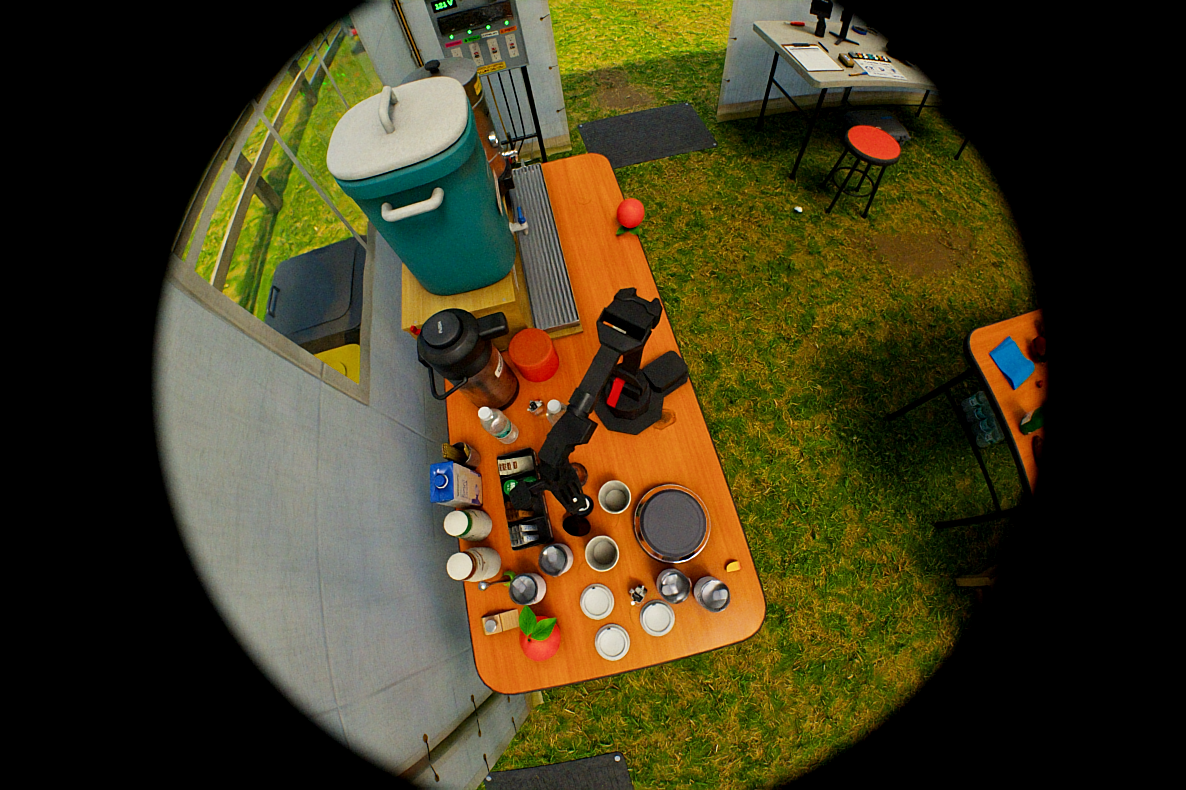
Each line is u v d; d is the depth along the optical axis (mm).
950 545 1522
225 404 511
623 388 1021
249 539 495
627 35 3369
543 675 881
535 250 1341
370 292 1044
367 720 586
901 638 1403
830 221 2257
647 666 874
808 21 2015
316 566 616
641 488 1040
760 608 901
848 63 1743
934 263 2102
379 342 1040
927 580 1480
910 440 1725
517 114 2394
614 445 1092
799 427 1787
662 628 895
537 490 786
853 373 1882
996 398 1040
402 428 1059
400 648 769
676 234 2314
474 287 1024
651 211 2402
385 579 800
